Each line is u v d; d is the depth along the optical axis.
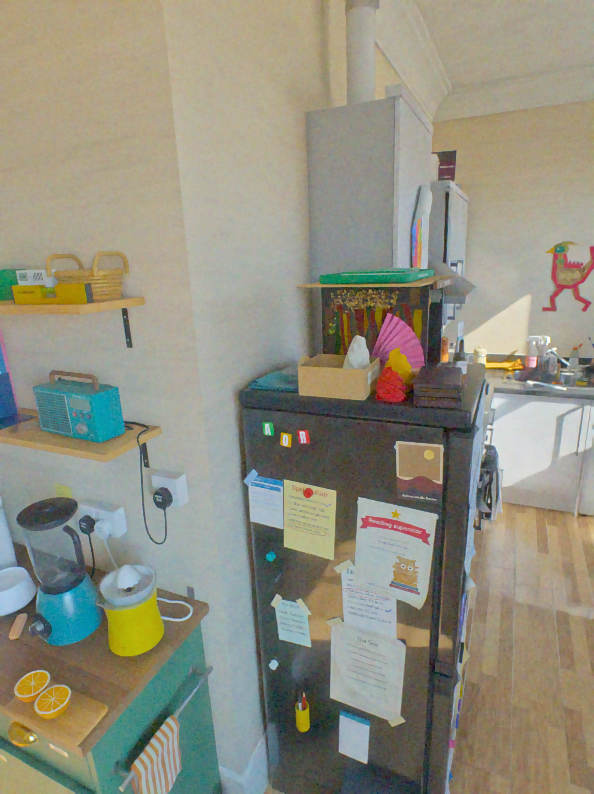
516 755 1.773
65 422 1.190
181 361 1.173
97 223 1.161
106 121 1.069
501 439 3.396
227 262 1.231
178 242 1.080
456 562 1.127
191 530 1.327
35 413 1.420
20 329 1.388
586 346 3.576
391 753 1.387
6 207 1.274
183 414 1.219
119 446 1.135
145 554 1.439
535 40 2.615
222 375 1.255
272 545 1.350
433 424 1.056
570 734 1.840
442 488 1.101
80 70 1.060
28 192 1.226
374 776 1.443
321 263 1.702
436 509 1.110
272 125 1.384
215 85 1.120
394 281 1.132
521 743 1.816
